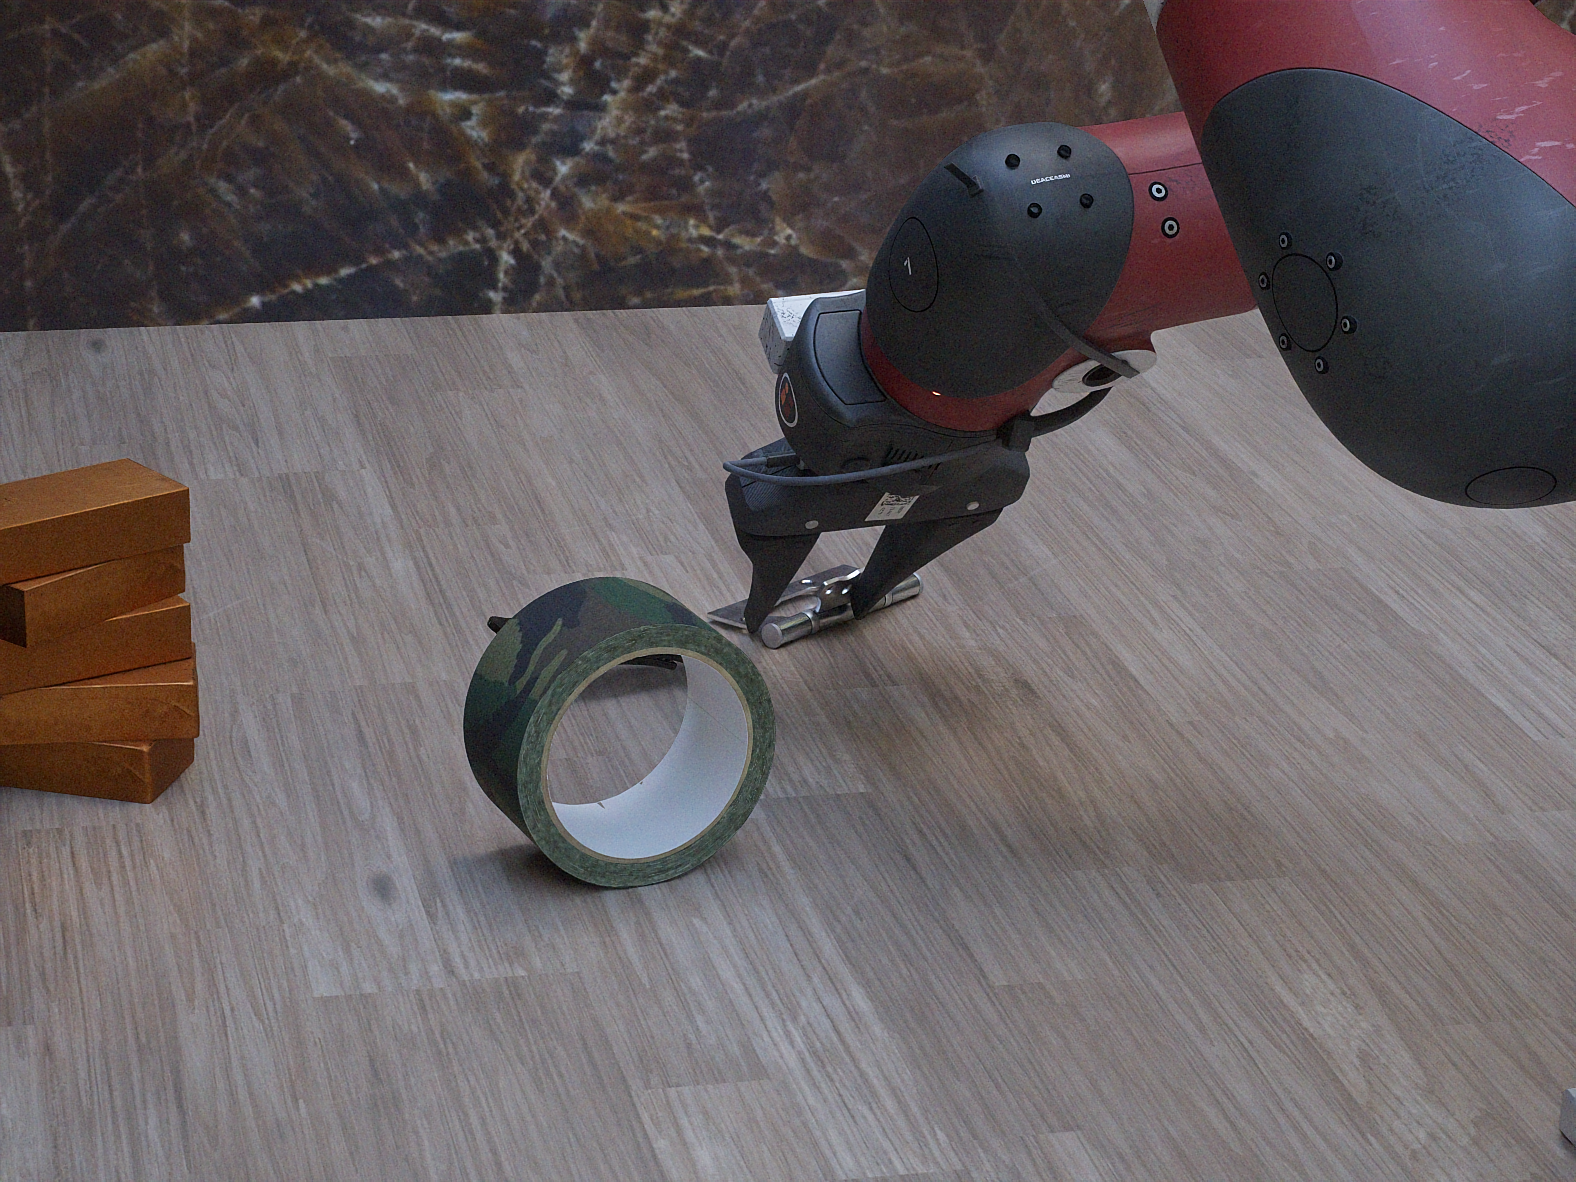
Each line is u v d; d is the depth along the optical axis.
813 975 1.456
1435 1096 1.377
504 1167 1.308
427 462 2.029
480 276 2.289
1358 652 1.800
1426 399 1.112
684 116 2.284
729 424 2.106
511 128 2.262
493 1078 1.369
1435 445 1.120
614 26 2.255
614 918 1.499
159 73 2.203
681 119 2.284
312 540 1.907
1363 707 1.734
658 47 2.266
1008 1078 1.381
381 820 1.583
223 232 2.244
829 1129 1.341
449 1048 1.391
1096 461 2.063
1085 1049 1.404
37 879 1.518
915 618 1.827
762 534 1.664
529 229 2.286
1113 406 2.159
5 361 2.179
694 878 1.537
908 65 2.305
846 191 2.324
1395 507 2.004
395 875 1.532
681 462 2.041
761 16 2.274
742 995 1.438
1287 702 1.737
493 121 2.258
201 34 2.201
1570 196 1.103
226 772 1.626
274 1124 1.332
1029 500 1.998
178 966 1.448
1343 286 1.118
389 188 2.258
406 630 1.792
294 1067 1.373
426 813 1.591
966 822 1.598
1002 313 1.476
